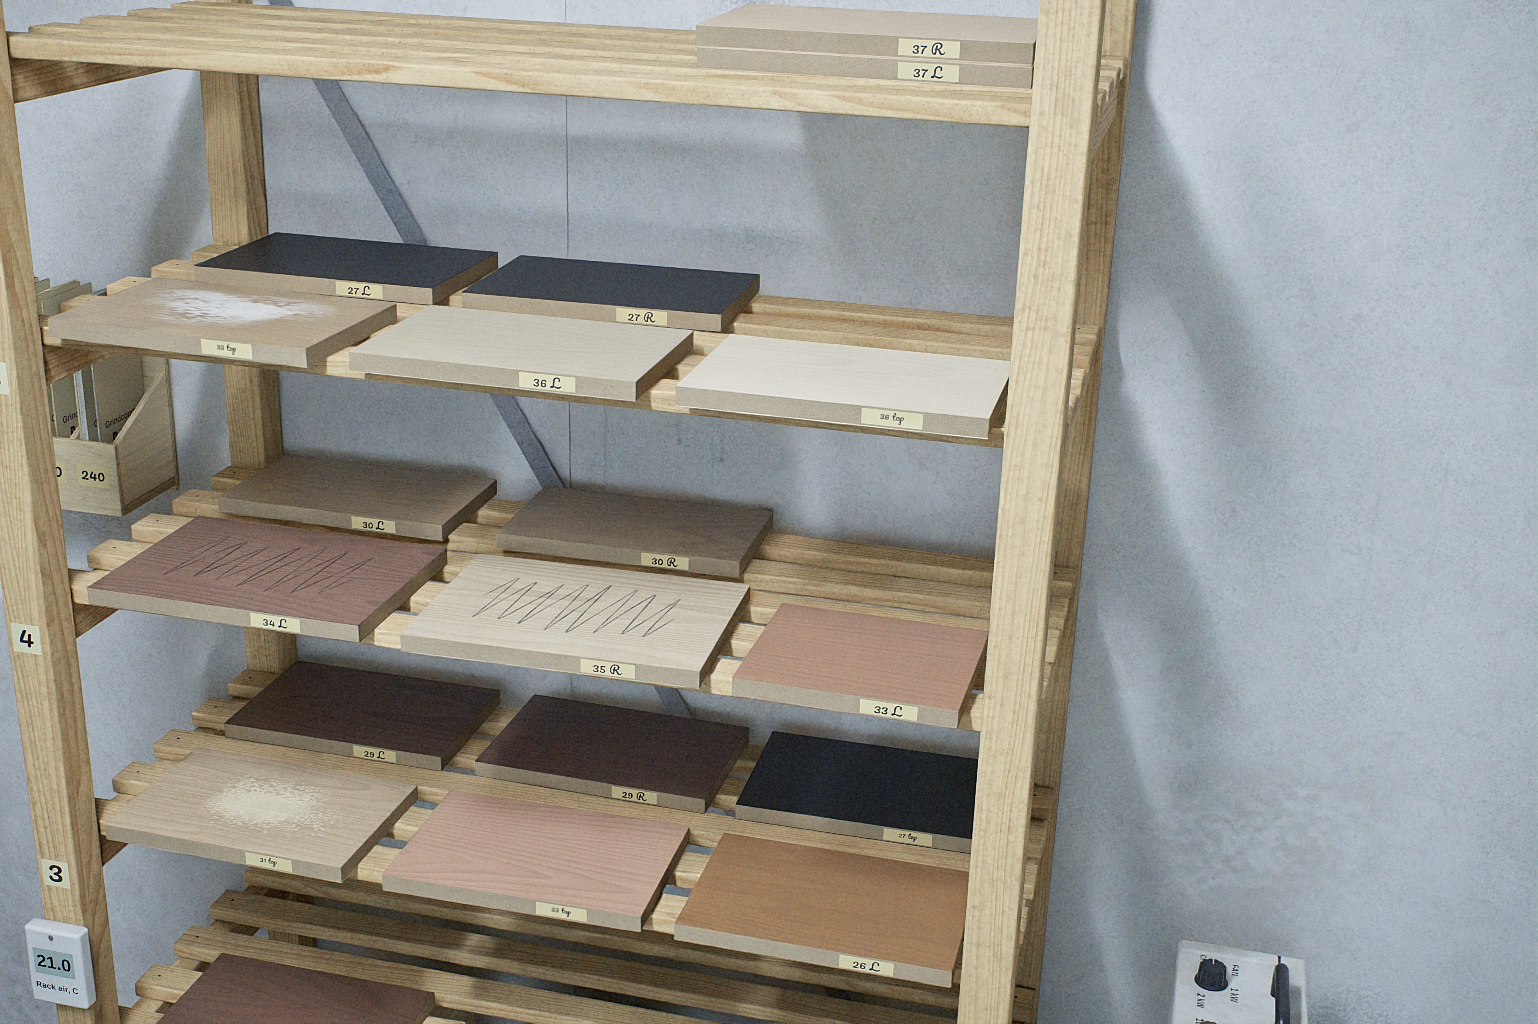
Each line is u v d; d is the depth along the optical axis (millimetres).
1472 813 1937
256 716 2050
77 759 1808
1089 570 1951
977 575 1879
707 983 2071
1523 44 1672
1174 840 2034
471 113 1949
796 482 2001
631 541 1878
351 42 1626
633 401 1557
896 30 1518
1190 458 1882
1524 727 1891
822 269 1911
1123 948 2097
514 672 2176
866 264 1897
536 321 1682
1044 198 1360
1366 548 1868
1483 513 1826
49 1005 2554
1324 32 1711
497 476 2091
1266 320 1815
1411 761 1934
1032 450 1429
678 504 1983
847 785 1943
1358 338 1799
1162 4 1738
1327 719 1941
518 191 1966
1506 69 1683
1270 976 1860
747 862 1794
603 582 1776
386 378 1609
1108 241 1778
